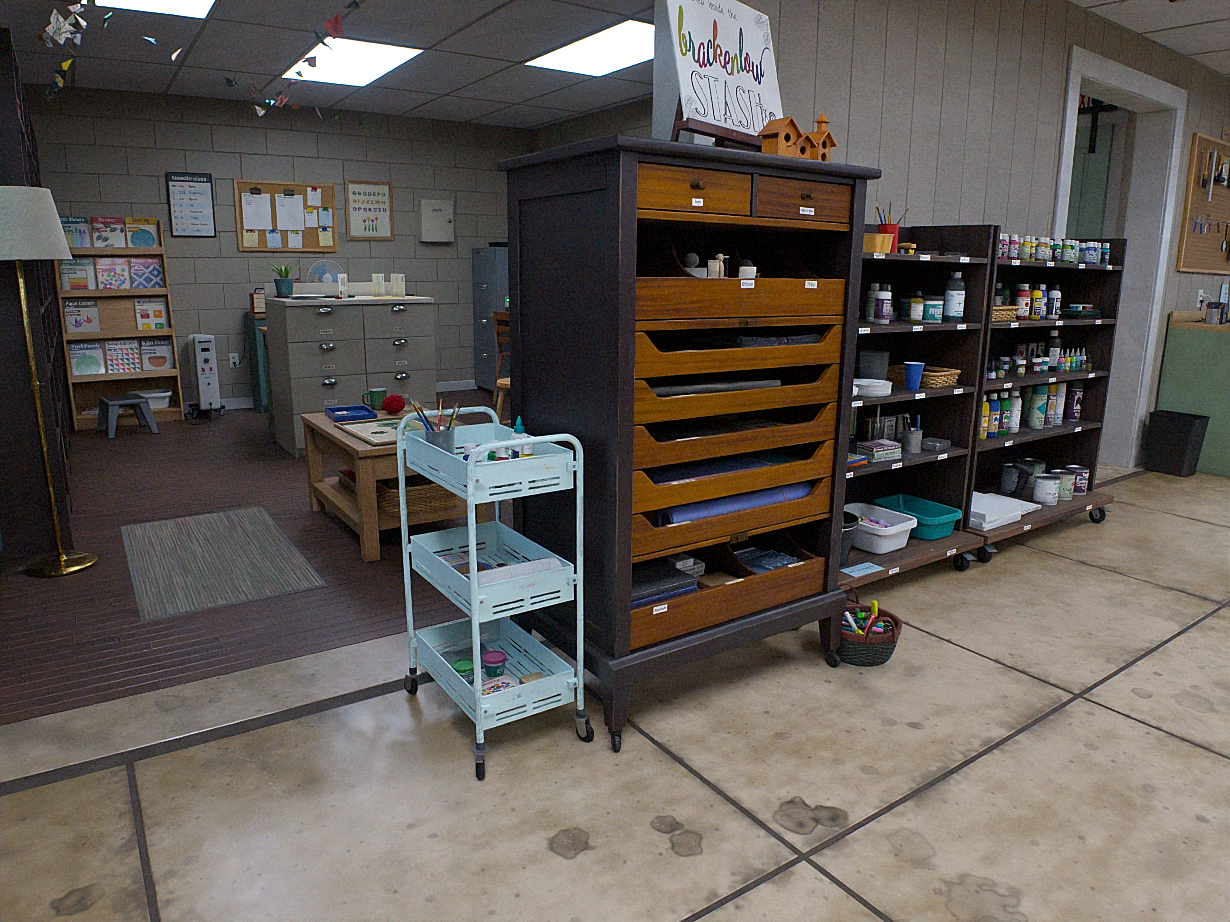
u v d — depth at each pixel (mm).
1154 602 2877
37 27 4099
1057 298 3476
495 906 1468
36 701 2109
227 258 6346
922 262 3219
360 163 6781
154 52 4701
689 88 1928
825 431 2202
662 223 1954
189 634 2540
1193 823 1682
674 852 1619
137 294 5843
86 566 3058
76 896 1442
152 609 2704
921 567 3224
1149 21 3846
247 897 1466
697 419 2427
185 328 6273
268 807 1725
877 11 2965
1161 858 1579
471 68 5235
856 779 1861
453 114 6845
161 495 4082
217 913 1424
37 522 3188
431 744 1982
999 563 3273
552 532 2116
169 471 4564
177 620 2638
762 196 1911
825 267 2214
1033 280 3857
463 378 7717
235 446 5223
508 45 4679
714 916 1452
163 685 2221
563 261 1907
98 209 5773
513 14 4090
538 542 2189
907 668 2394
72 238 5654
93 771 1824
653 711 2151
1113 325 3694
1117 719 2104
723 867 1577
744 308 1947
